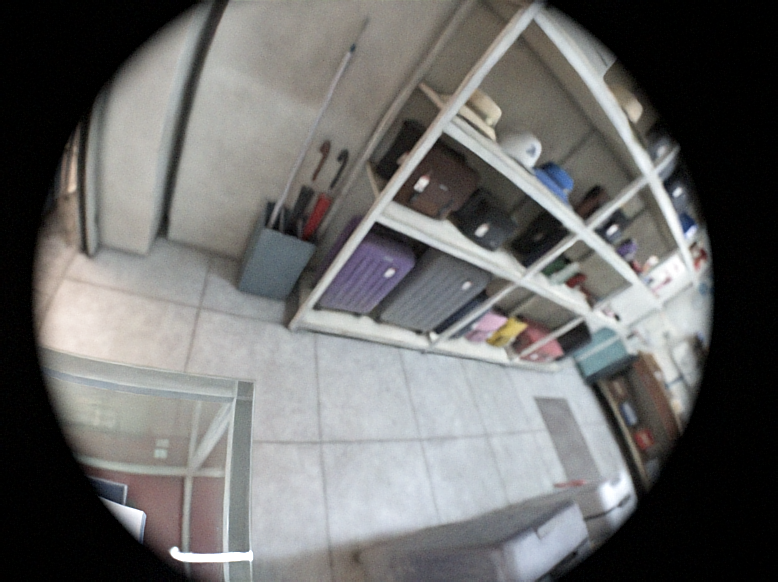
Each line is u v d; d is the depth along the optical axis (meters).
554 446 2.248
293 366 1.455
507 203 1.649
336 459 1.287
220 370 1.245
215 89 0.994
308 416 1.341
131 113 0.865
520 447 2.018
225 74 0.963
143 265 1.316
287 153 1.243
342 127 1.195
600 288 2.592
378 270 1.417
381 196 1.028
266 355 1.410
